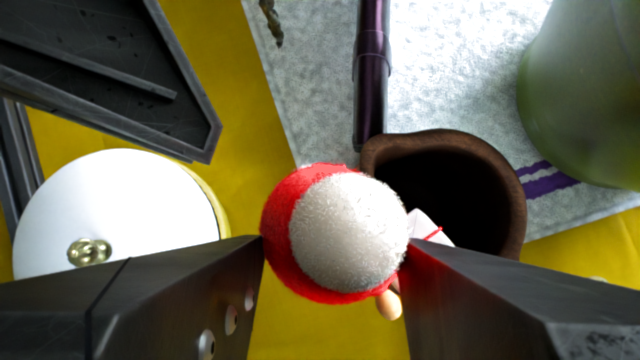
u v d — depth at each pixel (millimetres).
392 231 69
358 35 391
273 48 469
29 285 56
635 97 236
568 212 440
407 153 298
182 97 112
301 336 437
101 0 103
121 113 106
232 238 119
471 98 456
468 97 456
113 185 305
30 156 454
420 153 322
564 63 299
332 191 71
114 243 294
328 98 461
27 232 308
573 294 55
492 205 309
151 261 76
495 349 54
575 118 312
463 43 463
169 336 57
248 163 459
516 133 450
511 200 272
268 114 465
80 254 265
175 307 59
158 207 302
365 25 388
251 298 108
